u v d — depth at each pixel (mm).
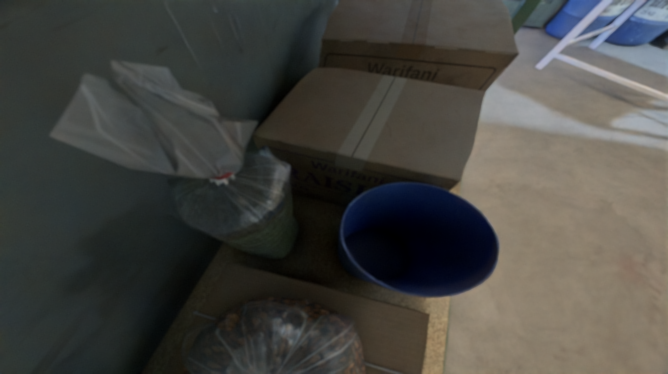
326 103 401
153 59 255
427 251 415
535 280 631
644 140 888
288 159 404
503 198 764
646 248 672
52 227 222
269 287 386
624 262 653
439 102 398
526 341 559
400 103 400
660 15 1087
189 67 303
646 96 1022
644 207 741
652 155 850
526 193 773
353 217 384
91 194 245
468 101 397
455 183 329
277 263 489
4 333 217
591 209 739
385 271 473
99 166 242
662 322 576
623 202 751
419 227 417
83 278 270
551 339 560
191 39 291
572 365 534
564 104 1001
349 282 468
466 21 468
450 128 365
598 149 868
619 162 835
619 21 1084
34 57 172
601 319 581
